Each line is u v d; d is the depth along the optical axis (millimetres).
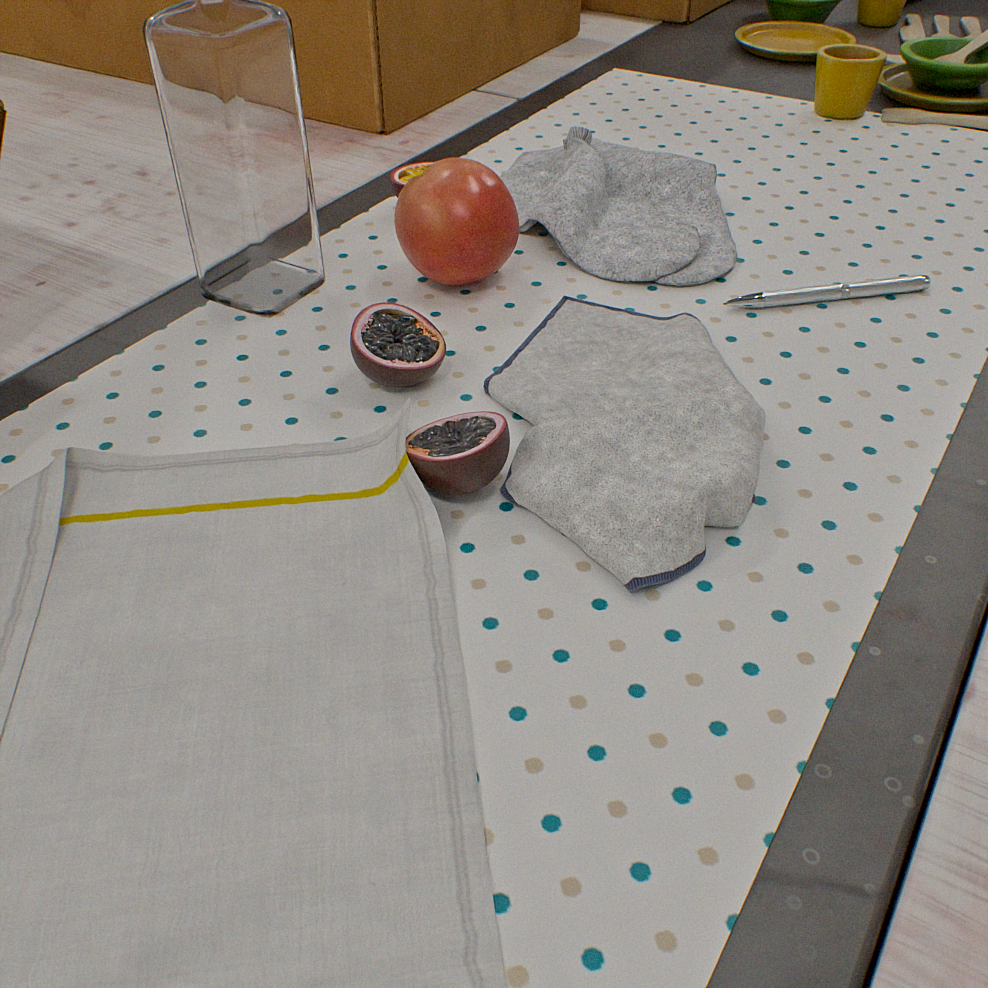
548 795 346
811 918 313
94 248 693
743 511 440
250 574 432
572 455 452
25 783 350
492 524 458
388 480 471
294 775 351
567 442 458
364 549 444
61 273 664
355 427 519
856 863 327
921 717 373
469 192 591
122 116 908
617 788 348
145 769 354
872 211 727
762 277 647
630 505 430
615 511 428
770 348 578
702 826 336
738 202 742
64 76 1004
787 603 417
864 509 464
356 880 320
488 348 580
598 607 416
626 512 428
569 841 332
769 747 361
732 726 368
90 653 397
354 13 806
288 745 361
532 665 392
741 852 328
